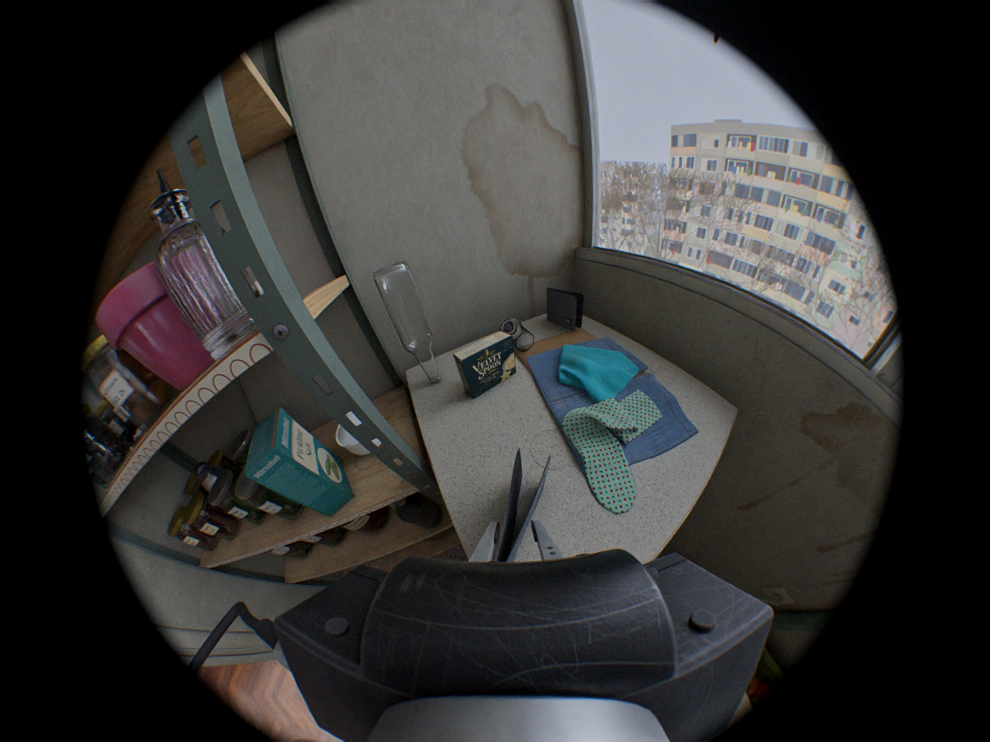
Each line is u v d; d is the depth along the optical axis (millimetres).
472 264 428
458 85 154
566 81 176
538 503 220
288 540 226
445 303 456
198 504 140
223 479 188
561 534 188
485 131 240
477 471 264
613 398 287
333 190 206
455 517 220
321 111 101
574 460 252
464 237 380
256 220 60
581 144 311
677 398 284
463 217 351
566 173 359
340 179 200
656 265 335
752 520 225
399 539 492
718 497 330
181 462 184
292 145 114
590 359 356
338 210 233
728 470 299
